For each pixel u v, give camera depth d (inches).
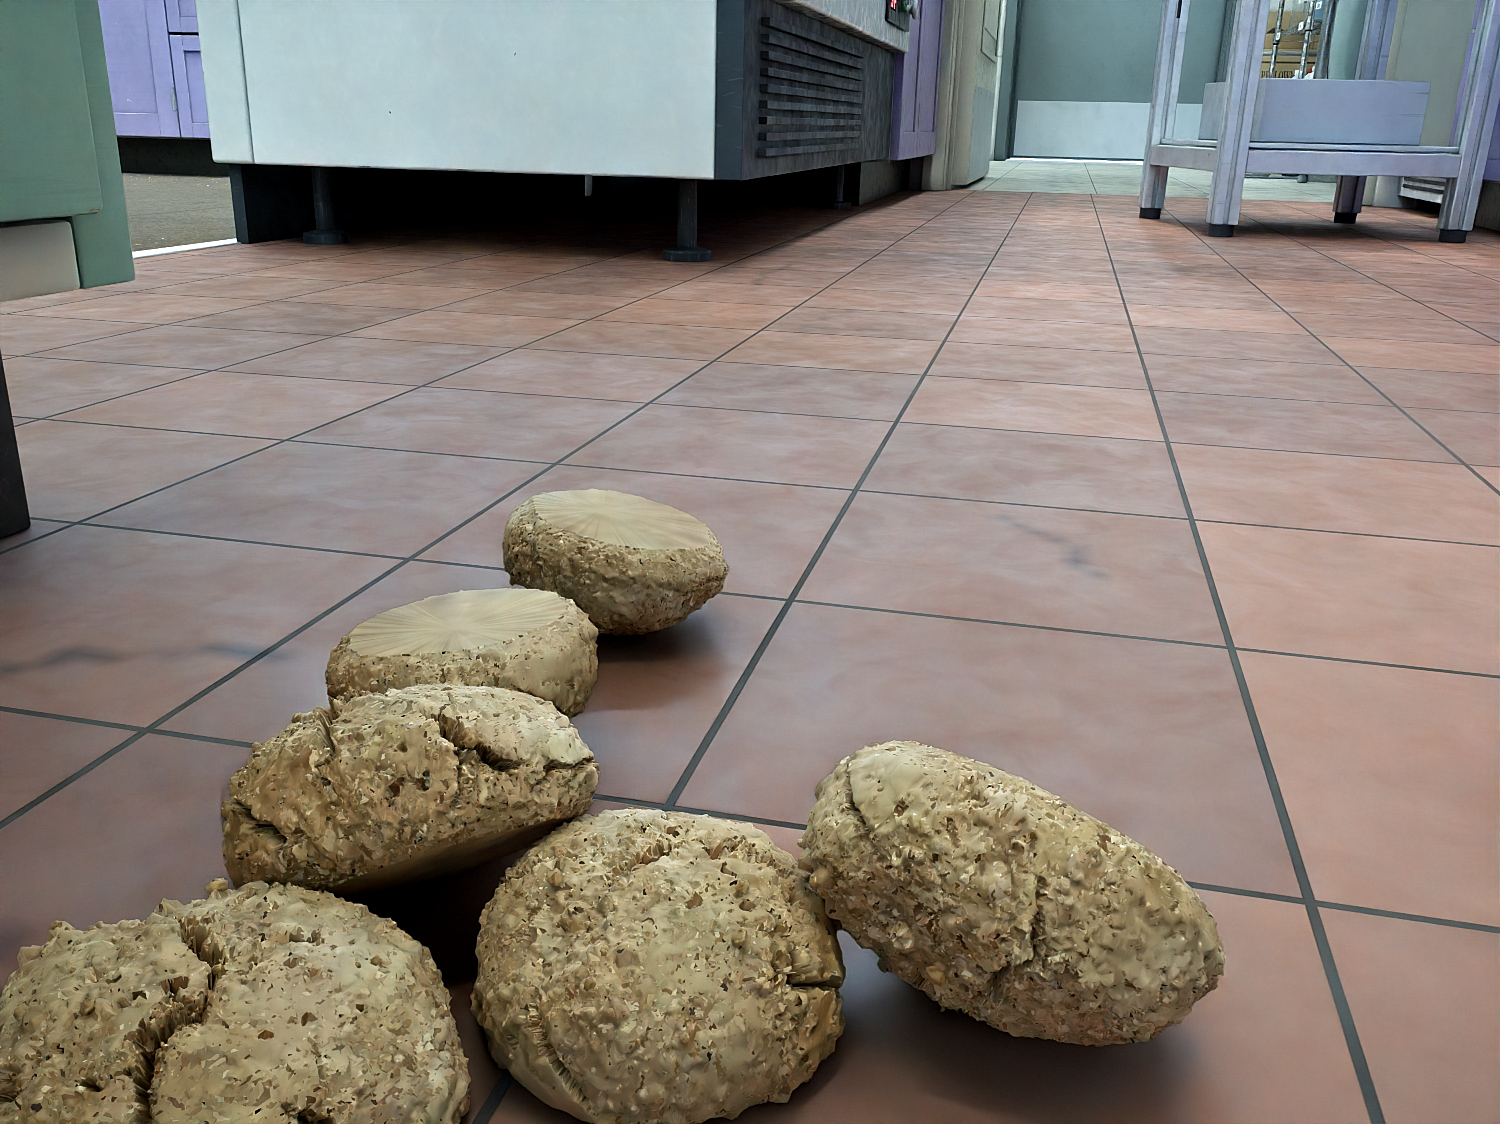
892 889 8.48
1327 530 21.76
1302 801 12.90
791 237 74.83
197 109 123.67
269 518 21.09
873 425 28.59
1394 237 85.18
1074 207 109.69
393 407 29.25
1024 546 20.56
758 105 58.02
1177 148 89.77
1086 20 253.96
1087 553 20.29
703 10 54.42
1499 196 93.73
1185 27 93.04
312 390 30.84
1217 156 81.40
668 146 56.64
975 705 14.87
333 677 12.09
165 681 15.01
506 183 92.89
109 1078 7.14
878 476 24.45
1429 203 118.20
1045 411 30.40
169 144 128.77
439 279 52.11
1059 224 89.83
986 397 31.82
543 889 8.96
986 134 159.36
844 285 53.20
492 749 9.39
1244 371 36.09
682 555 15.63
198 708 14.35
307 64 59.46
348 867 9.07
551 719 10.03
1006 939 7.96
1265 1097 8.93
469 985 9.89
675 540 15.93
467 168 59.21
